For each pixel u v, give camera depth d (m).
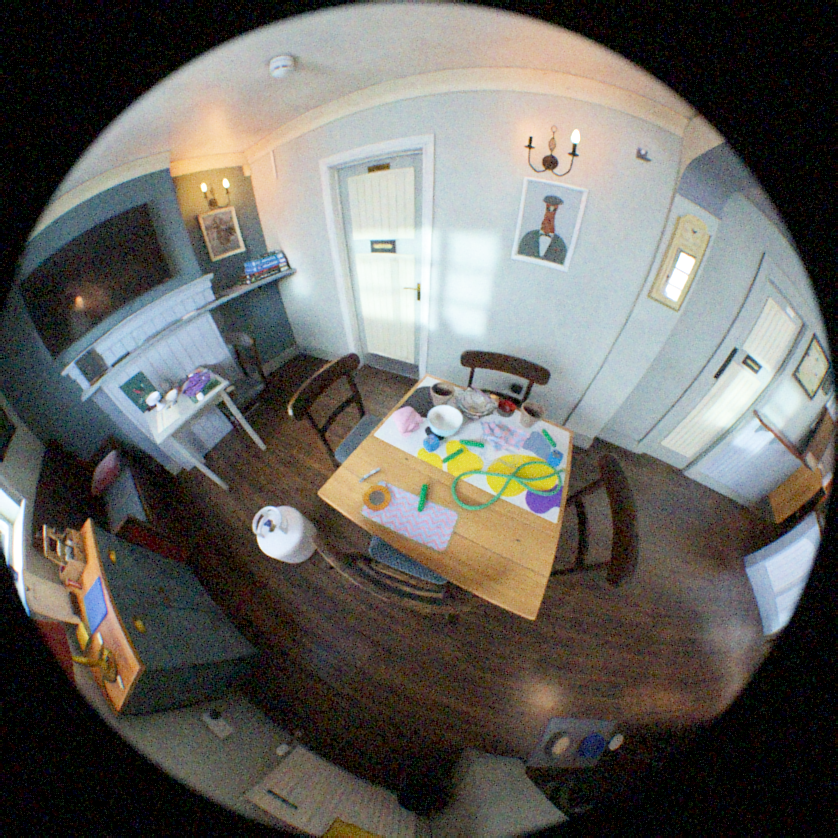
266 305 2.220
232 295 1.503
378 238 1.512
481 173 0.867
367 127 0.811
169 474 1.599
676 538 1.127
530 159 0.699
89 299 0.544
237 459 1.754
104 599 0.282
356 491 0.798
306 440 1.905
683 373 1.088
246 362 1.706
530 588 0.559
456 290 1.497
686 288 0.662
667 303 0.788
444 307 1.637
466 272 1.370
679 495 1.373
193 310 1.343
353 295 2.037
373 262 1.698
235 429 1.912
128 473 1.047
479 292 1.430
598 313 1.114
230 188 1.188
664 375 1.201
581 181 0.661
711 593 0.713
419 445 0.932
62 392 0.606
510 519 0.716
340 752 0.490
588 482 1.577
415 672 0.843
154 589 0.588
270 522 0.996
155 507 1.087
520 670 0.802
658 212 0.533
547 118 0.476
